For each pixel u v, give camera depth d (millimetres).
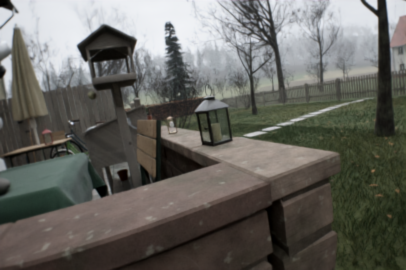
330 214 624
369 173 2139
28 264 311
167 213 426
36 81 2987
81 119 5075
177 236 416
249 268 547
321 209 607
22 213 560
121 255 374
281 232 572
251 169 597
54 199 601
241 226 506
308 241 602
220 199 454
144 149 1059
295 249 583
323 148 3296
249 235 517
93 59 1566
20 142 4535
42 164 1169
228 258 497
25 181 803
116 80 1361
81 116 5070
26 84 2833
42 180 772
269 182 519
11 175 989
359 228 1313
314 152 652
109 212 470
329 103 10051
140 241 387
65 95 4882
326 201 613
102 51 1588
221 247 487
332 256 648
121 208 482
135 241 383
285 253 585
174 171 1680
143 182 1274
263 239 536
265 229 536
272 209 585
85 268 349
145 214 436
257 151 773
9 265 300
